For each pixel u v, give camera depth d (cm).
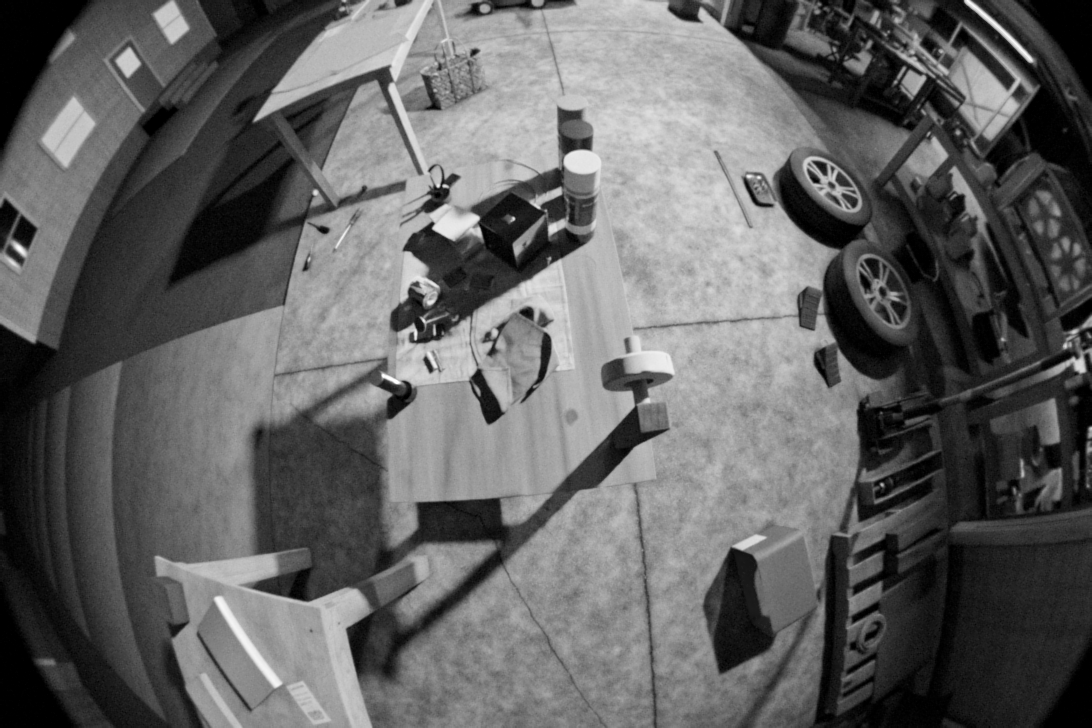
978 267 168.7
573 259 76.2
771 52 240.3
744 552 127.3
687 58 223.8
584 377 69.1
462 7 273.4
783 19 202.1
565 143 61.9
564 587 127.1
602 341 71.0
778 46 237.2
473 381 69.1
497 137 192.0
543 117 196.7
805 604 100.8
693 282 161.1
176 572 53.9
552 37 234.5
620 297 73.5
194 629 49.3
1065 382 52.4
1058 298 55.8
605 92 204.7
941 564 101.0
